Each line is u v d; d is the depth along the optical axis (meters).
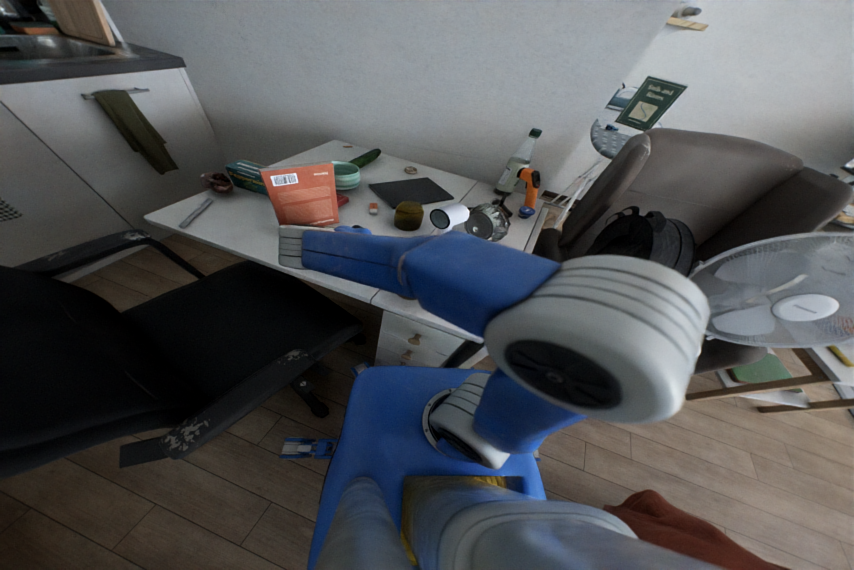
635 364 0.117
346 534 0.157
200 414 0.451
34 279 0.540
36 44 1.073
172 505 0.836
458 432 0.346
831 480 1.174
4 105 0.859
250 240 0.692
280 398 1.081
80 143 1.038
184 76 1.200
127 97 1.046
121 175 1.193
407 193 0.935
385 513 0.216
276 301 0.841
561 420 0.199
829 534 1.036
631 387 0.126
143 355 0.569
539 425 0.226
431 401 0.506
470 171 1.109
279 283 0.895
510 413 0.246
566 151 0.930
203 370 0.683
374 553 0.125
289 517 0.855
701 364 1.046
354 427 0.463
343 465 0.427
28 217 1.024
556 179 2.442
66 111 0.968
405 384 0.525
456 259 0.191
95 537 0.771
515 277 0.174
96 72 0.966
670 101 1.328
